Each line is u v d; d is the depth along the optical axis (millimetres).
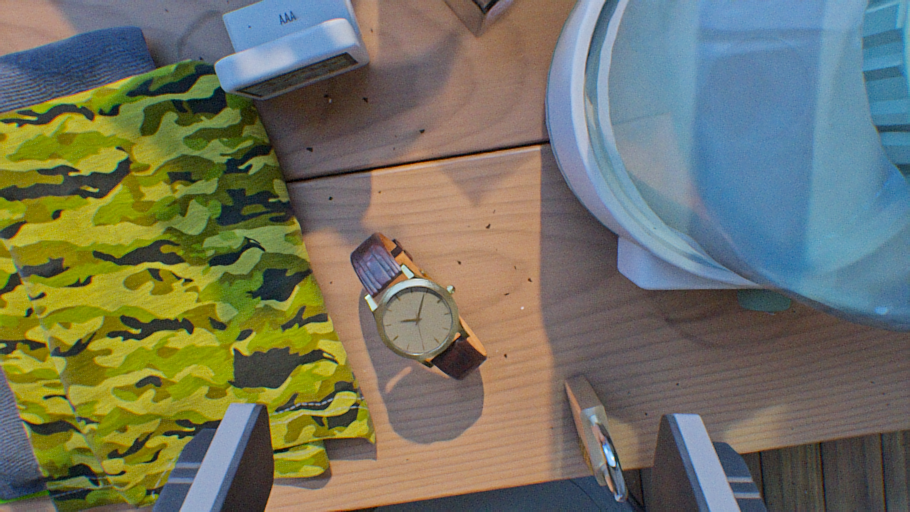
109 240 375
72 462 408
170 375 389
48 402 395
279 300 393
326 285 415
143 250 377
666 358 423
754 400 427
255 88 344
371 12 393
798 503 1062
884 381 426
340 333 420
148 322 384
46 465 403
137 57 374
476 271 415
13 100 370
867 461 1053
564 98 325
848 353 423
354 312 418
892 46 152
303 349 398
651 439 430
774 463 1052
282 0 375
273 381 400
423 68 398
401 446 430
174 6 392
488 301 417
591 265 415
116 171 368
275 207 388
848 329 421
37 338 390
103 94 363
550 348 422
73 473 410
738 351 423
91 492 419
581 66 307
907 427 430
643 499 1062
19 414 392
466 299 417
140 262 378
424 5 393
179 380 390
